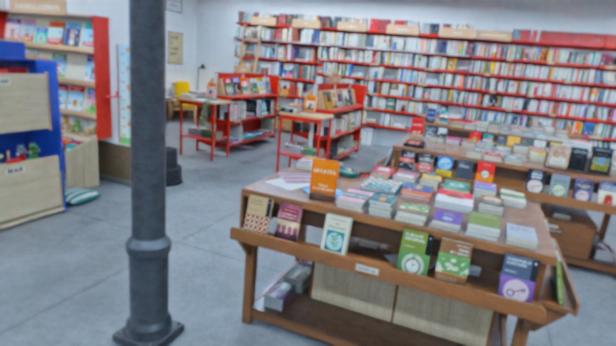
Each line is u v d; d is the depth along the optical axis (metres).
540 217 2.408
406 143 4.256
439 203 2.411
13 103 3.605
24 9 4.821
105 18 4.628
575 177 3.710
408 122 9.030
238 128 7.184
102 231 3.776
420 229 2.079
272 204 2.355
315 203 2.281
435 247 2.106
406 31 8.393
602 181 3.621
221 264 3.387
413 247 2.063
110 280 3.008
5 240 3.444
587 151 3.732
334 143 6.668
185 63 10.391
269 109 8.048
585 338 2.855
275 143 8.441
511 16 7.910
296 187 2.534
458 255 1.993
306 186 2.576
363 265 2.091
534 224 2.278
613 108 7.602
